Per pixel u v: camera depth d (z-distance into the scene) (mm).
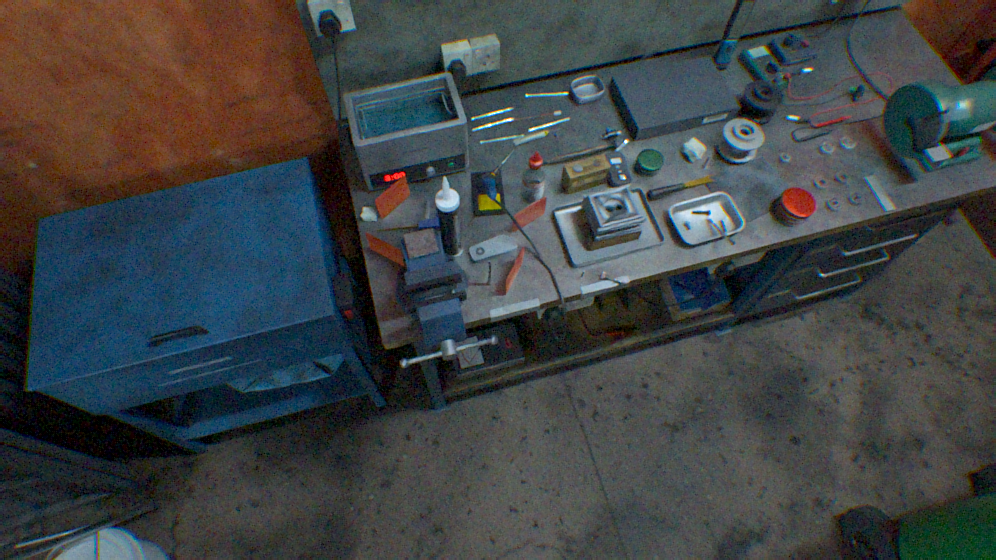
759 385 2240
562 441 2153
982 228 2496
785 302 2185
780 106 1670
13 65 1260
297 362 1616
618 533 2016
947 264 2462
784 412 2194
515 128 1637
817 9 1735
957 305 2379
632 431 2168
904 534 1711
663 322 2162
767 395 2222
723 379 2251
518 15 1471
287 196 1559
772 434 2159
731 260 1540
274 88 1517
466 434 2166
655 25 1624
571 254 1460
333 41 1328
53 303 1427
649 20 1602
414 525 2031
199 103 1492
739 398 2218
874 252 1949
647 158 1545
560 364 2117
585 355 2109
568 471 2107
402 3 1353
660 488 2080
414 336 1372
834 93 1692
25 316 1784
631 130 1618
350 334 1617
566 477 2098
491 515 2044
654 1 1547
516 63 1612
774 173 1567
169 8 1252
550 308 1482
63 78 1323
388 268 1449
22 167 1507
